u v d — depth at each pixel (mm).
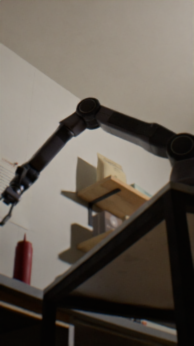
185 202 838
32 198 2085
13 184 1419
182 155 1313
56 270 1932
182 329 656
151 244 987
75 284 1064
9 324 1372
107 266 1057
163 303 1215
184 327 655
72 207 2239
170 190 844
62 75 2699
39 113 2467
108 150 2733
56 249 2005
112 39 2535
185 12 2422
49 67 2663
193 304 685
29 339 1339
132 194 2293
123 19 2454
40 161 1496
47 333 1074
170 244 778
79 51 2589
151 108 2859
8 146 2165
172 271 741
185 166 1271
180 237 774
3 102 2311
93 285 1130
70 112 2672
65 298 1166
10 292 1196
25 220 1975
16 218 1946
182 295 692
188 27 2480
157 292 1162
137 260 1037
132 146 2947
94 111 1555
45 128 2434
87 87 2755
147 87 2750
